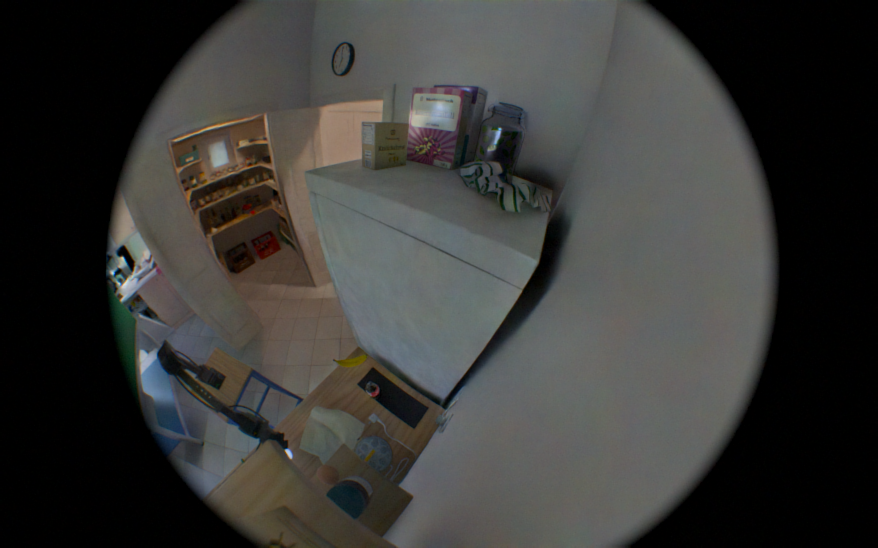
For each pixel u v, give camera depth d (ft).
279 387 3.151
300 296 7.015
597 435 0.197
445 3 1.476
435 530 0.320
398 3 1.644
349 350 5.815
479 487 0.380
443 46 2.006
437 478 0.759
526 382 0.646
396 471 1.804
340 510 0.293
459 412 1.650
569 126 1.946
